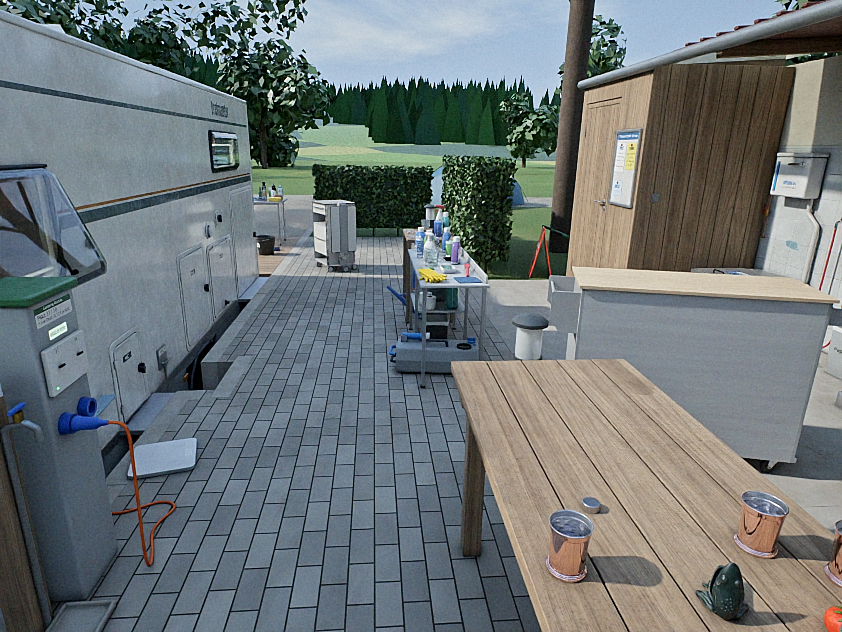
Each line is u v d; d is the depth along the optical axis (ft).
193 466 8.911
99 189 9.448
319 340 14.968
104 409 9.104
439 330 14.226
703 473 4.608
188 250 13.856
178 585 6.578
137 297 10.908
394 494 8.363
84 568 6.290
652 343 8.738
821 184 14.826
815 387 12.535
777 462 9.449
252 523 7.669
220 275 16.667
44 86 7.916
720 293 8.283
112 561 6.939
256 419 10.581
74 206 8.659
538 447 4.958
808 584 3.445
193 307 14.179
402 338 12.994
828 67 14.666
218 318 16.455
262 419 10.585
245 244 19.956
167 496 8.228
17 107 7.315
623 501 4.216
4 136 7.051
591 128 19.833
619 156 17.491
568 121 26.473
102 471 6.707
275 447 9.609
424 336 11.753
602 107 18.876
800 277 15.605
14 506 5.436
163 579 6.665
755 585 3.426
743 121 16.078
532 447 4.970
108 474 9.686
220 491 8.365
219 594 6.455
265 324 16.229
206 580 6.658
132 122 10.767
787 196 15.453
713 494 4.327
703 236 17.040
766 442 8.868
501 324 16.636
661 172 16.328
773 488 4.422
